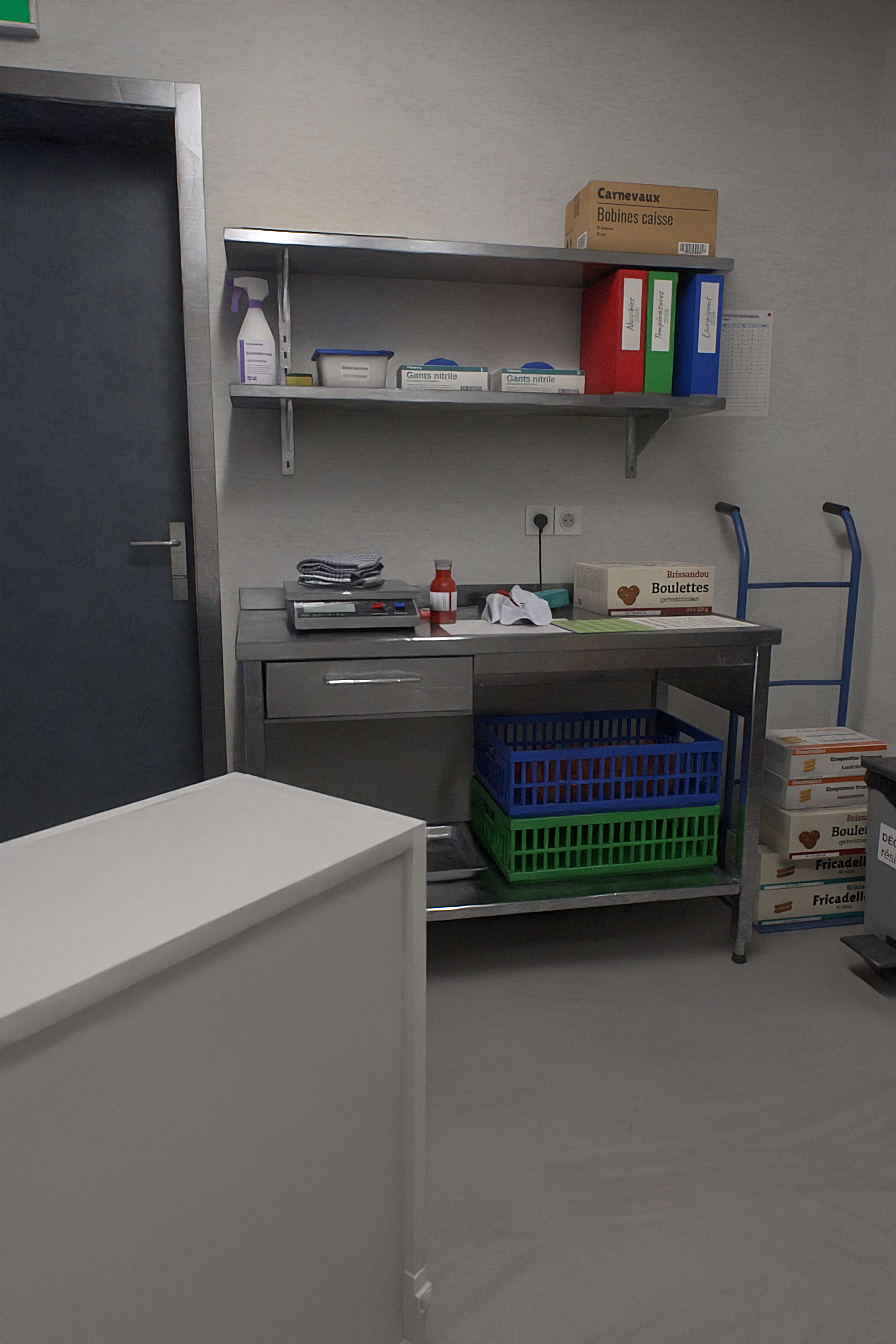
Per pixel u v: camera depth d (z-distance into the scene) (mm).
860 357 2680
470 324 2440
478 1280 1344
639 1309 1297
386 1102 1127
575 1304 1304
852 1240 1419
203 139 2234
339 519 2463
